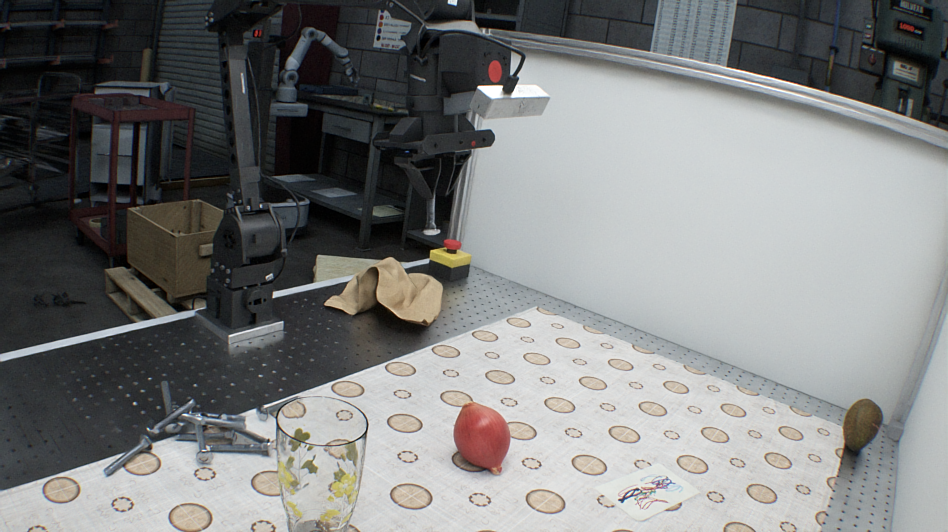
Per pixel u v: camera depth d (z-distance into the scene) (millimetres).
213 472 679
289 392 888
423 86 695
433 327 1195
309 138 5219
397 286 1201
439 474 764
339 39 4909
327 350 1035
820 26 2763
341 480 529
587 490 772
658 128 1248
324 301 1231
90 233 2992
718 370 1195
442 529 665
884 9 1682
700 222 1227
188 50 6286
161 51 6713
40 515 521
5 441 610
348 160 5029
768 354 1176
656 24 3335
